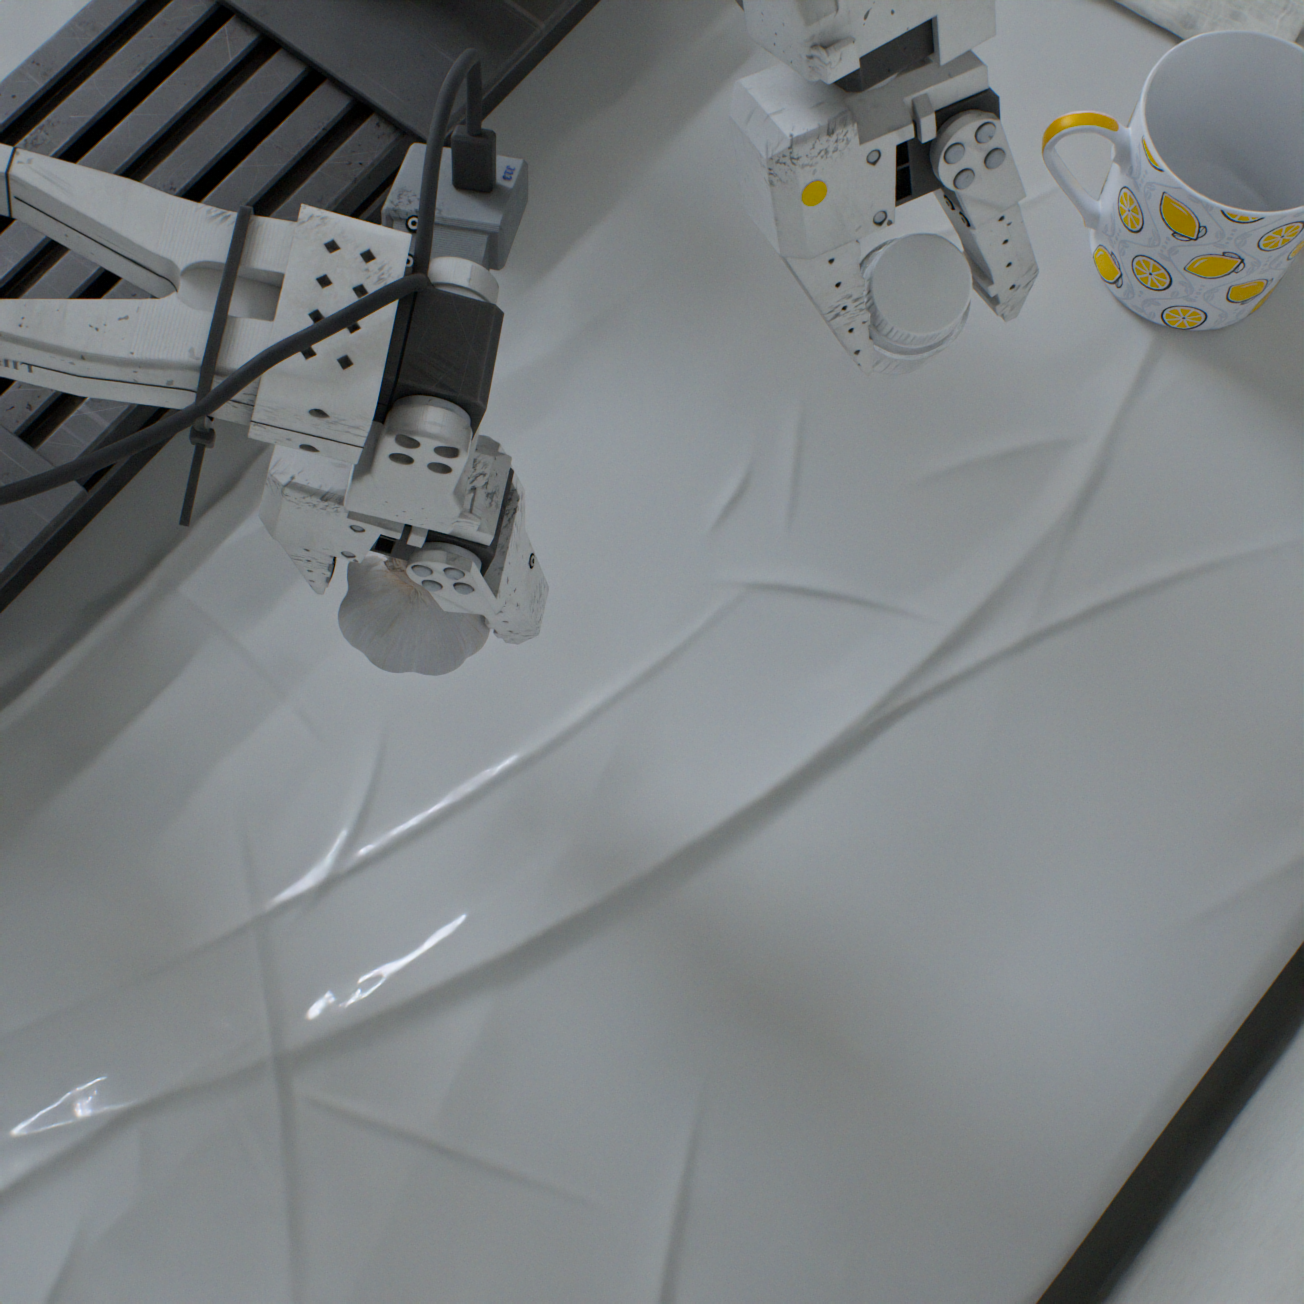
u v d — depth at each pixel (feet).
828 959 2.211
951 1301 2.047
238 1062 2.133
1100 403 2.486
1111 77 2.672
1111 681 2.349
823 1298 2.060
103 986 2.162
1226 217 2.278
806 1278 2.070
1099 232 2.503
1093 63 2.679
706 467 2.428
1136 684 2.347
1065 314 2.532
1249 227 2.288
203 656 2.307
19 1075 2.123
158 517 2.366
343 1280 2.060
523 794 2.264
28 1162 2.087
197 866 2.216
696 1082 2.154
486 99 2.557
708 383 2.471
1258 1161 1.913
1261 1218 1.740
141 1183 2.086
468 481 1.827
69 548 2.347
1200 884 2.235
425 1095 2.134
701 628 2.349
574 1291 2.069
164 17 2.469
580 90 2.622
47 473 1.514
